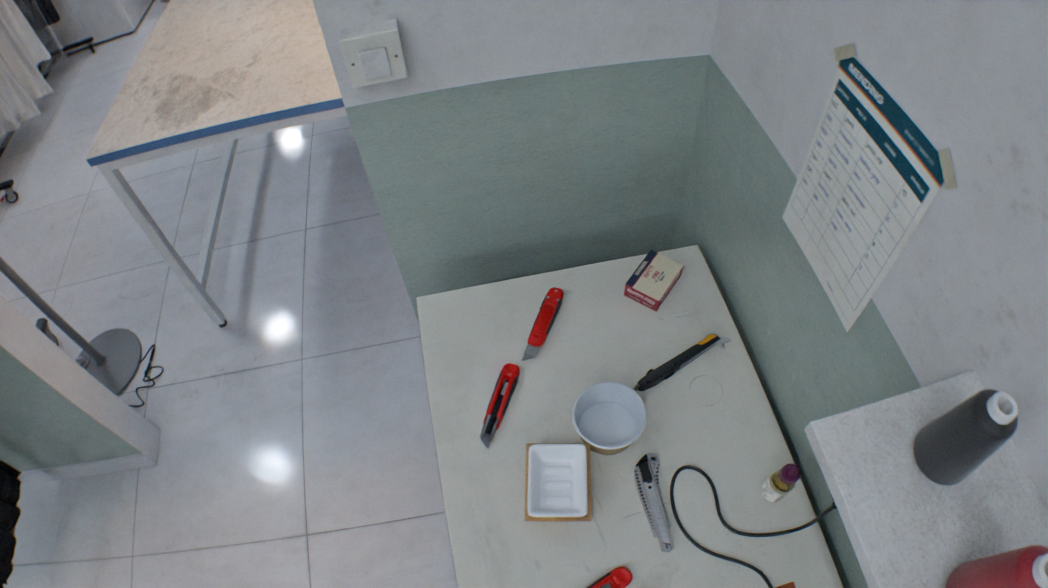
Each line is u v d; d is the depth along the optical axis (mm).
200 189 2489
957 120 485
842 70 640
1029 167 414
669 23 919
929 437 450
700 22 928
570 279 1147
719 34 929
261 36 1626
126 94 1505
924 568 421
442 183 1100
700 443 952
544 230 1272
